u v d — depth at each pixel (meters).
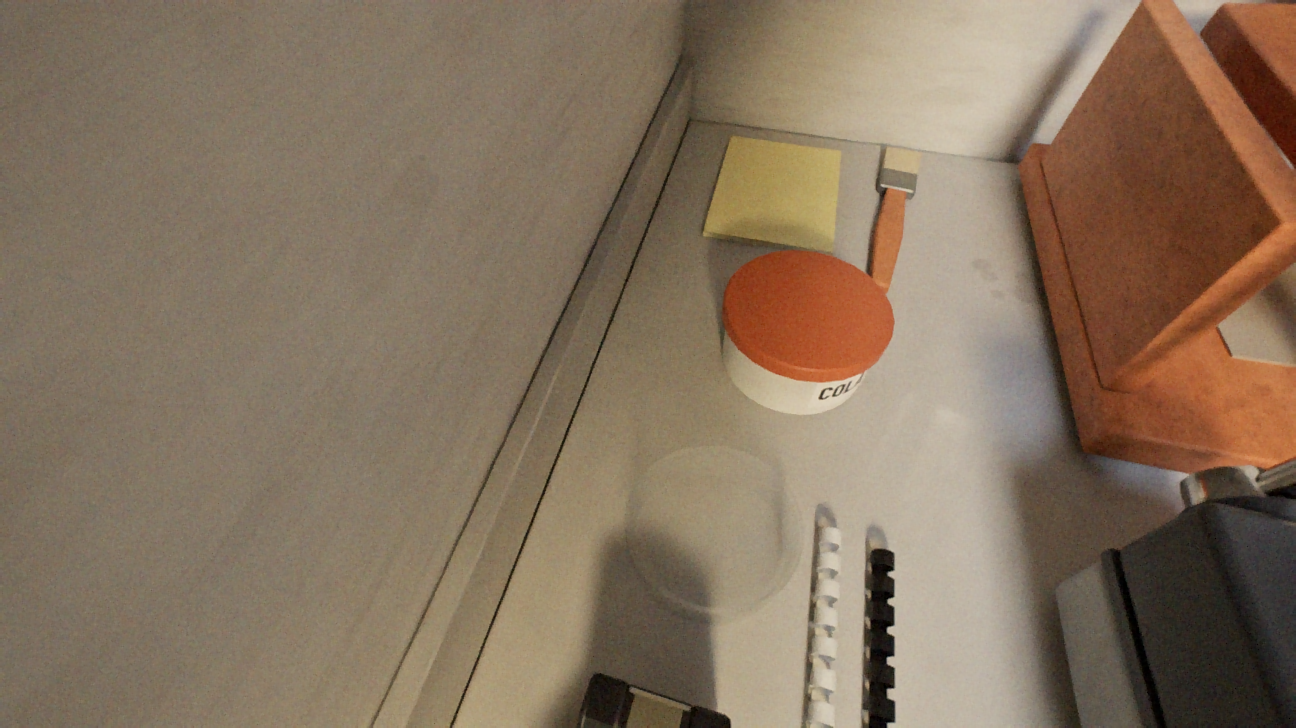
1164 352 0.320
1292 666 0.190
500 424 0.297
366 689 0.219
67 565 0.106
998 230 0.492
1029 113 0.530
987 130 0.550
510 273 0.271
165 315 0.114
